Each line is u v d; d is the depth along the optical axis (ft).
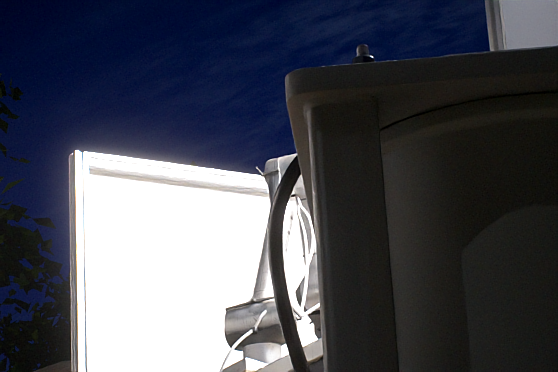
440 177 4.897
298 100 4.833
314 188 4.763
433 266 4.833
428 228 4.877
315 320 9.971
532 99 4.855
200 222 11.651
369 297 4.617
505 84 4.804
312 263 9.948
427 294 4.823
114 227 11.309
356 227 4.690
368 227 4.687
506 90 4.846
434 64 4.777
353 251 4.667
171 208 11.576
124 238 11.317
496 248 4.753
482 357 4.670
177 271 11.430
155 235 11.442
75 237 11.048
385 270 4.640
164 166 11.550
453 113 4.905
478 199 4.819
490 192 4.813
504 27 6.972
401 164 5.005
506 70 4.751
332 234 4.689
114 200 11.379
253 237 11.821
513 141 4.846
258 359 8.993
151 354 11.120
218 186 11.801
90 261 11.134
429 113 4.946
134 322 11.139
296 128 5.036
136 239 11.359
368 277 4.637
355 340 4.578
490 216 4.789
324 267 4.665
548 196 4.777
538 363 4.615
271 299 9.146
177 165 11.602
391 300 4.609
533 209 4.767
